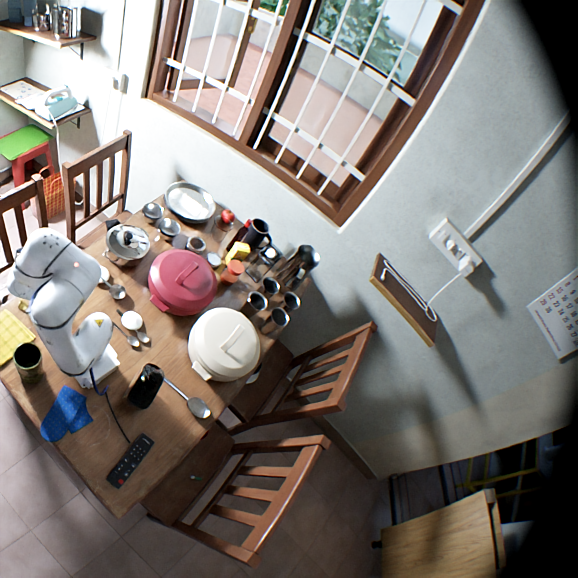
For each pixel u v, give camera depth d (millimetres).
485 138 325
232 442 1065
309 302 1194
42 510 1325
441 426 685
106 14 1216
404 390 855
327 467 1265
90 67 1512
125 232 1161
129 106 1480
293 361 1211
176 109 1306
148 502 975
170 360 975
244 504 1247
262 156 1093
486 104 282
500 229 361
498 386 421
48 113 1577
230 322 908
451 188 484
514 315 353
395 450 948
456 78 332
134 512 1296
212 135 1233
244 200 1250
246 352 852
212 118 1234
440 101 408
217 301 1081
